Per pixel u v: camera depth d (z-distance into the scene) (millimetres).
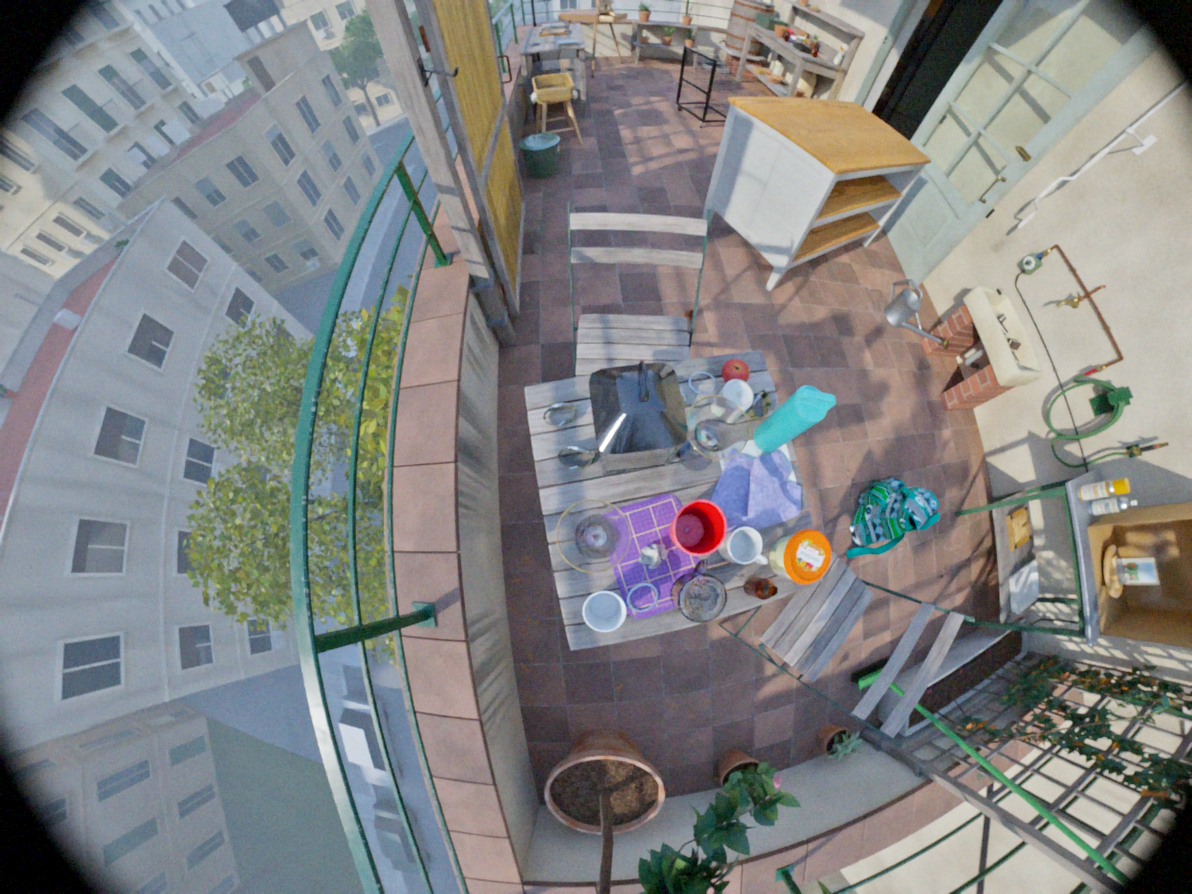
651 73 2829
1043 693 678
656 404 580
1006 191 900
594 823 865
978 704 896
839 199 1358
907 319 1721
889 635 1334
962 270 1538
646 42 2636
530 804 1018
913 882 1105
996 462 1493
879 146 1099
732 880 601
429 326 1134
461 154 781
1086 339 779
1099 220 575
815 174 1086
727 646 1365
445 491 987
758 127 1133
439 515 969
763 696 1290
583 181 2087
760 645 969
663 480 822
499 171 1218
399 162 732
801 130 1048
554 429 853
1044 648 932
